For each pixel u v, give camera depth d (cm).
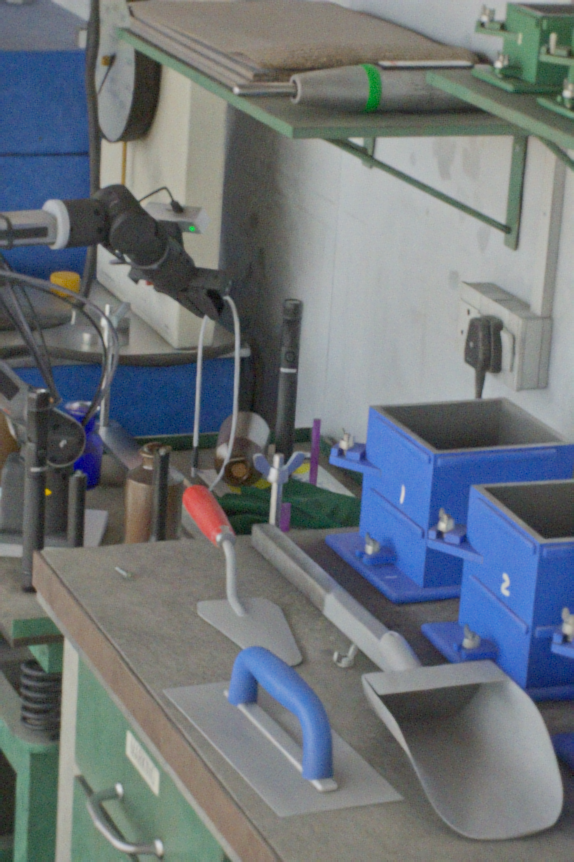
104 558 278.2
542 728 229.3
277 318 380.0
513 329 297.7
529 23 263.3
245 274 391.6
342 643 259.8
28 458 297.4
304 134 280.7
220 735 236.7
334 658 253.0
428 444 270.6
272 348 382.6
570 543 245.1
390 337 341.6
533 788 226.7
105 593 268.6
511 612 250.1
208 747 234.4
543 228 295.1
